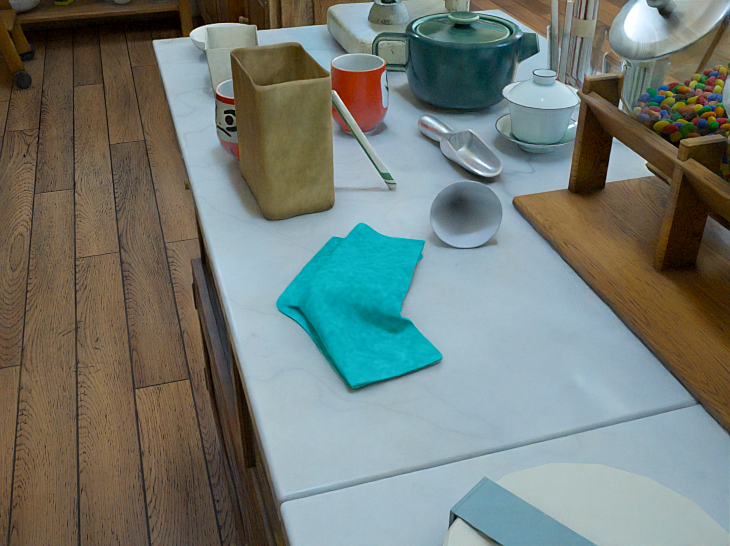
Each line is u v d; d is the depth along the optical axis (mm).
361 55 1068
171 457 1811
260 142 831
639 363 677
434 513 546
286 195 868
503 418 623
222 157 1011
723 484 567
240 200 917
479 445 599
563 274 790
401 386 654
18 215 2732
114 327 2211
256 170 883
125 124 3376
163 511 1683
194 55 1338
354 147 1035
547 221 852
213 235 853
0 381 2024
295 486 566
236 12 3317
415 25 1138
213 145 1041
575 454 591
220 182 954
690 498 556
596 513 493
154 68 3950
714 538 472
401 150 1028
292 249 829
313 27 1466
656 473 576
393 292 702
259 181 876
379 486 566
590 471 515
